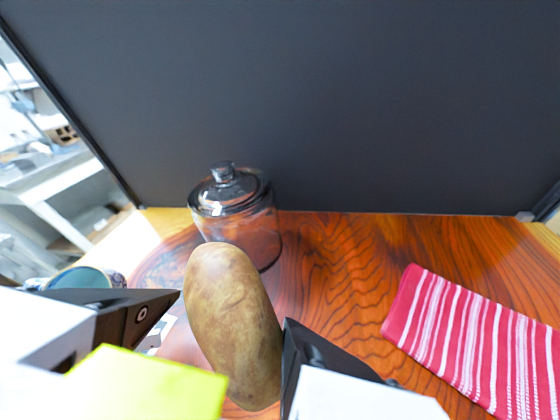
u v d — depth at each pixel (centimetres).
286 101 40.6
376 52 32.7
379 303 35.8
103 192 221.5
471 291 34.9
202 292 10.9
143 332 9.6
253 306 10.5
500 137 36.6
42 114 172.4
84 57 43.8
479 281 36.1
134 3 35.5
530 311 31.4
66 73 47.2
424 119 37.4
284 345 10.6
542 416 22.6
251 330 9.8
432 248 42.9
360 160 45.3
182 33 36.9
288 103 40.8
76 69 46.0
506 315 30.1
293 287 40.8
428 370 27.8
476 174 41.8
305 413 5.0
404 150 41.8
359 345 31.3
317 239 49.9
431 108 36.0
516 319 29.5
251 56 36.9
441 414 5.5
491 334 29.2
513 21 27.5
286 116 42.5
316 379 5.7
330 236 50.1
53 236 182.2
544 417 22.5
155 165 60.5
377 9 29.6
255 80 39.3
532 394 24.0
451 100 34.7
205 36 36.4
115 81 45.8
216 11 33.8
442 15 28.6
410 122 38.2
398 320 31.3
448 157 40.8
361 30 31.4
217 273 11.3
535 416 22.6
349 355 8.3
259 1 31.8
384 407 5.3
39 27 41.8
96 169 156.9
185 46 38.2
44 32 42.2
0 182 115.5
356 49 33.0
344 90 37.1
